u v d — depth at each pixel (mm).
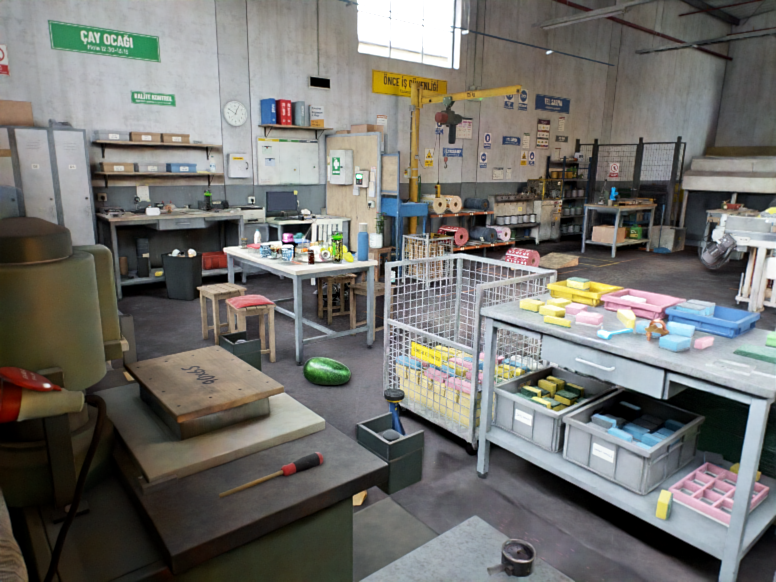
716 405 2510
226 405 1178
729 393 1730
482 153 10001
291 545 1056
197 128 6706
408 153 8898
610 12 8561
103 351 1139
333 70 7742
